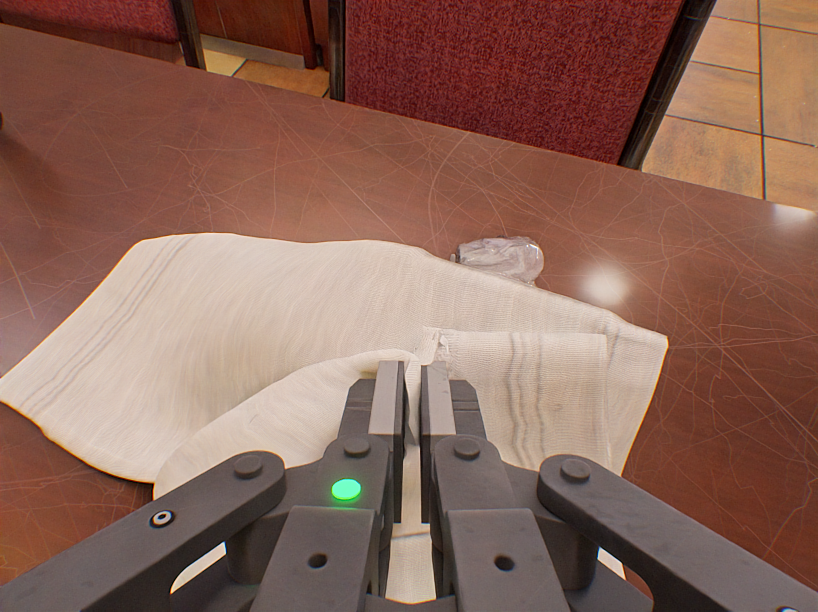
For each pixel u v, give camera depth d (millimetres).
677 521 78
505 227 251
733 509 180
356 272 162
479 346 140
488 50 543
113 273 224
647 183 268
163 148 281
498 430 145
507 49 535
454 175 270
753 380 207
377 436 99
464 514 73
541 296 148
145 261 222
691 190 265
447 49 558
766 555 172
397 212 256
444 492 84
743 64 1620
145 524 77
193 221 252
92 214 255
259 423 139
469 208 258
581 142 567
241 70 1593
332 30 611
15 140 284
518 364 137
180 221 252
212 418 187
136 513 79
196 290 204
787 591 67
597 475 89
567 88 537
